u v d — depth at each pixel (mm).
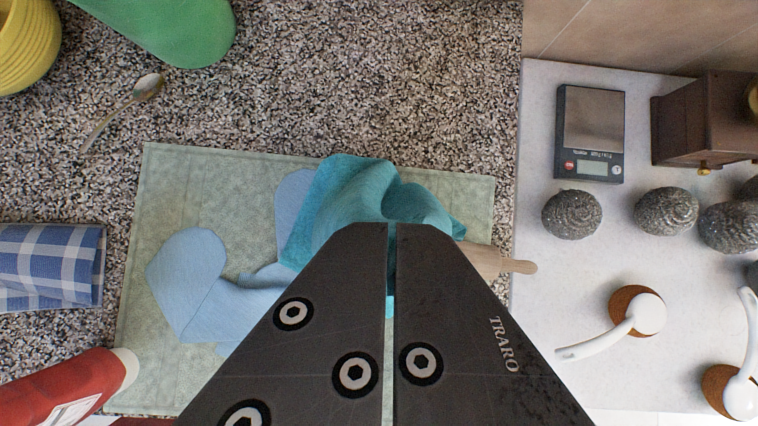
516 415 51
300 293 70
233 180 390
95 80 393
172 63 387
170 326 371
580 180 538
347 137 408
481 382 55
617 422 1275
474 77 427
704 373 532
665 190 497
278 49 412
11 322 363
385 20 426
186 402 365
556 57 567
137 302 370
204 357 370
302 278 73
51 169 381
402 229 89
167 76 400
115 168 386
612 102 543
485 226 406
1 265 340
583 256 541
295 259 363
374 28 424
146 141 391
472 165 416
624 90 573
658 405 527
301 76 411
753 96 423
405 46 424
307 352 58
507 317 66
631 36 497
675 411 528
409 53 424
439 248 83
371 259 79
